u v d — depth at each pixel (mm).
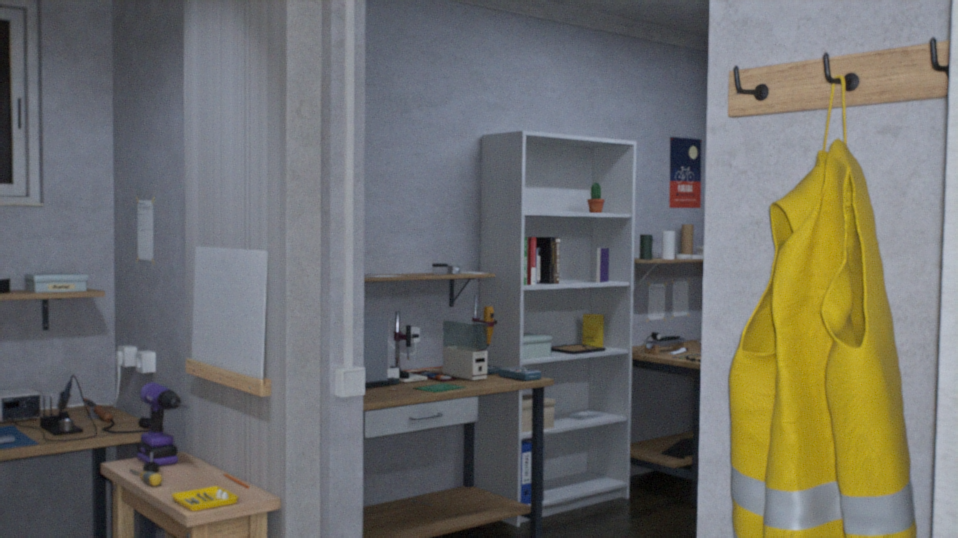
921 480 1248
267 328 2452
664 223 5666
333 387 2420
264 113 2436
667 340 5280
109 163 3604
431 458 4644
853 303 1265
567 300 5165
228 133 2602
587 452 5320
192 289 2816
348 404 2451
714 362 1497
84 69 3531
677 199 5730
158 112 3252
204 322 2719
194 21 2759
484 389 4051
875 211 1287
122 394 3597
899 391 1200
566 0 4866
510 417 4625
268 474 2467
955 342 958
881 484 1164
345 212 2410
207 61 2696
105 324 3623
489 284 4723
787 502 1244
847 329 1215
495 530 4547
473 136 4714
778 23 1395
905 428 1208
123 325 3570
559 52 5057
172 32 3141
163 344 3268
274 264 2414
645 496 5150
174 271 3177
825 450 1260
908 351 1257
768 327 1362
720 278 1485
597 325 5153
